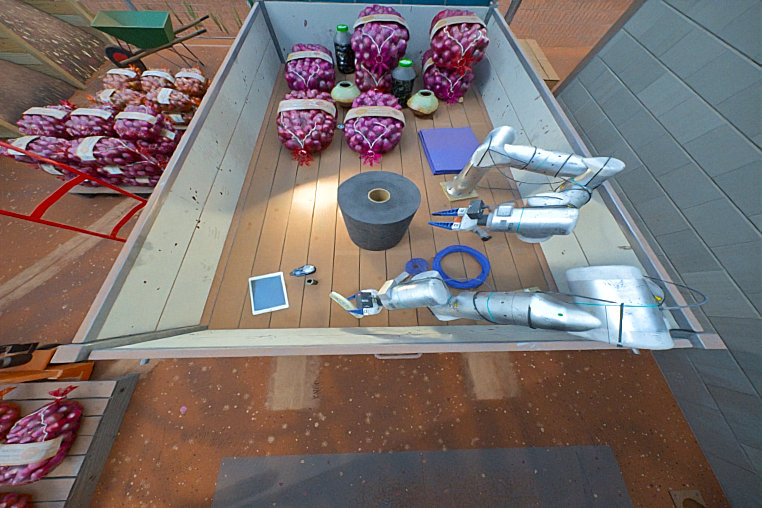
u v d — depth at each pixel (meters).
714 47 1.272
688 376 1.393
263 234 1.061
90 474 1.182
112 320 0.578
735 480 1.218
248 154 1.244
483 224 0.632
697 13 1.335
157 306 0.701
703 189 1.320
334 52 1.672
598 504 1.220
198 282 0.870
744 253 1.179
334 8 1.419
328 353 0.515
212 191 0.954
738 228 1.197
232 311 0.900
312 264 0.999
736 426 1.212
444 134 1.335
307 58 1.415
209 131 0.941
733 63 1.206
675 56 1.433
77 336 0.519
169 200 0.748
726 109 1.232
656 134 1.533
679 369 1.433
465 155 1.258
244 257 1.006
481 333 0.692
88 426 1.214
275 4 1.396
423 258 1.025
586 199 0.684
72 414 1.170
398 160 1.301
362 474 1.252
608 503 1.223
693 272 1.366
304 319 0.893
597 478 1.268
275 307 0.904
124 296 0.607
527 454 1.308
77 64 2.792
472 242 1.069
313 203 1.149
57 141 1.545
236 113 1.135
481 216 0.588
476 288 0.967
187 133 0.835
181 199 0.796
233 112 1.110
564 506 1.214
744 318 1.183
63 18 2.834
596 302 0.343
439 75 1.416
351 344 0.539
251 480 1.230
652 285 0.376
